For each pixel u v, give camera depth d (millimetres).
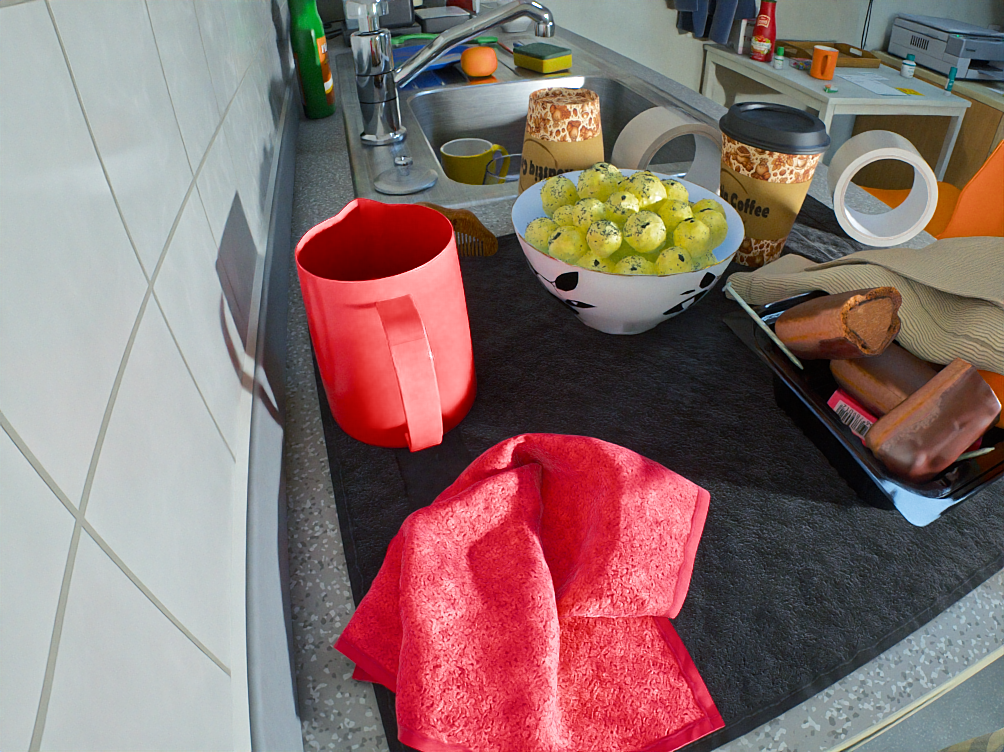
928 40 1851
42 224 118
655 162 830
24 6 111
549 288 360
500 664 214
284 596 246
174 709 130
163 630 140
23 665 80
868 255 384
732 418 330
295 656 236
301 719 215
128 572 130
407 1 1178
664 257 319
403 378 242
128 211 174
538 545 254
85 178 143
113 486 134
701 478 299
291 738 194
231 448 247
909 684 209
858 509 276
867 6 1981
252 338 322
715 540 270
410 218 313
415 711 202
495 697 206
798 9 1939
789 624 234
